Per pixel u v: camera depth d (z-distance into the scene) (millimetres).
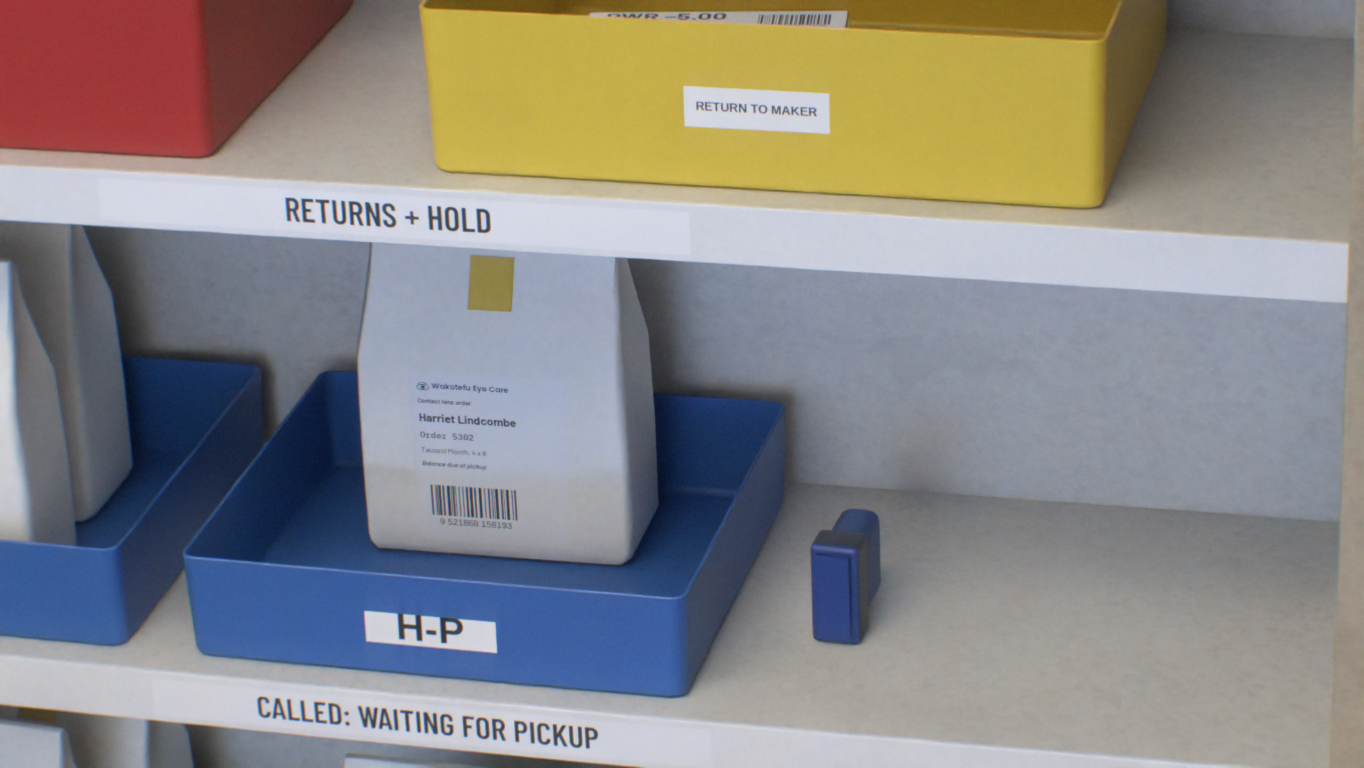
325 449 2282
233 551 2145
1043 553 2170
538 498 2158
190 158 1978
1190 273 1852
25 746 2214
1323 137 1949
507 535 2172
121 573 2093
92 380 2229
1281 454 2182
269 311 2297
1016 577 2146
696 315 2233
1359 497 1859
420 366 2141
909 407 2225
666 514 2225
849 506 2230
